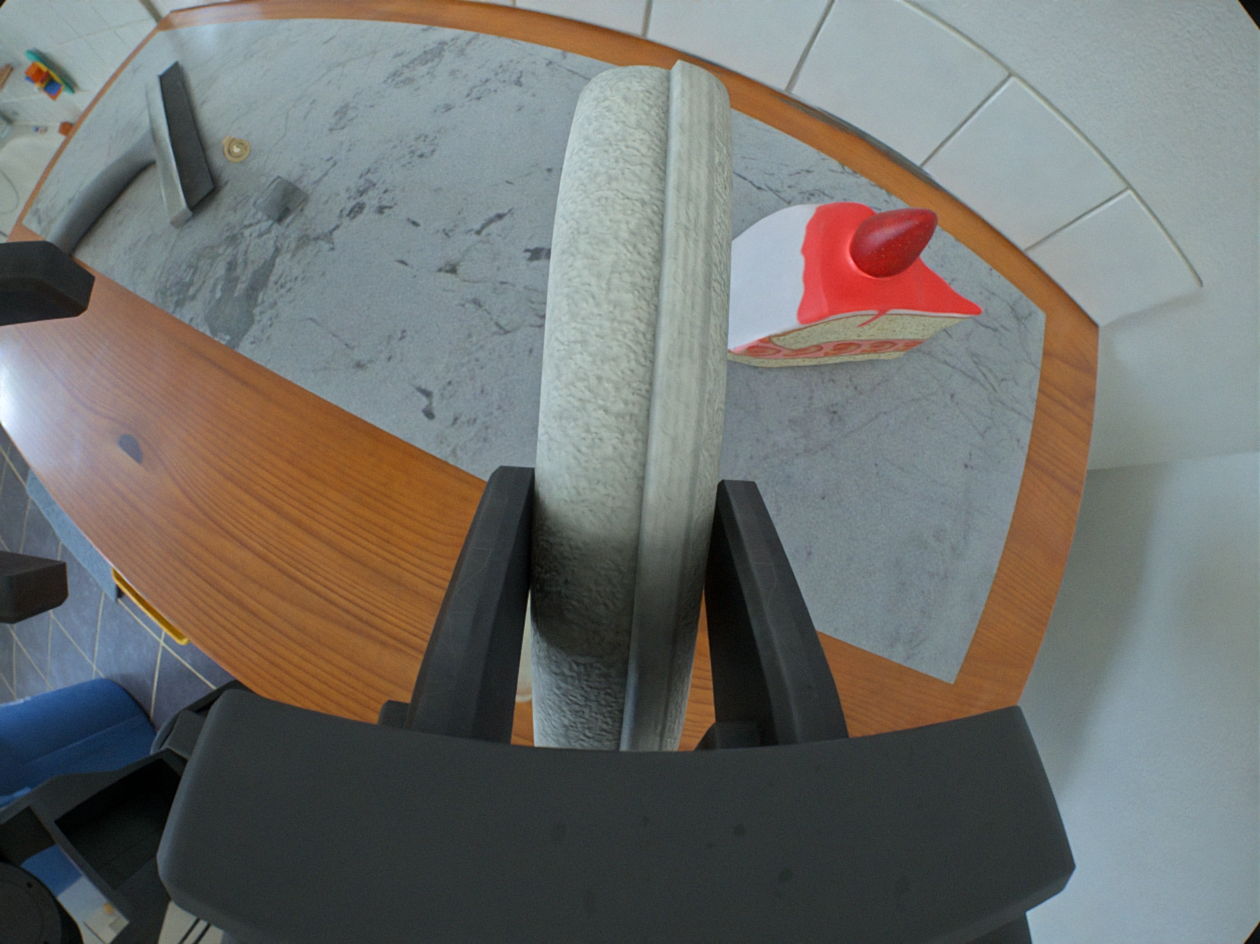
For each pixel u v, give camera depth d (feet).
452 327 0.673
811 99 0.735
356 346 0.660
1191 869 0.340
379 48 0.703
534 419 0.673
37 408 0.590
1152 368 0.767
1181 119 0.273
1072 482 0.750
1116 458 1.185
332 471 0.650
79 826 0.537
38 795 0.447
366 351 0.661
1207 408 0.687
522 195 0.696
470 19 0.727
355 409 0.654
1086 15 0.264
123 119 0.644
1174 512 0.907
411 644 0.641
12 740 1.341
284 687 0.617
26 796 0.409
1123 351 0.809
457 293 0.677
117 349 0.624
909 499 0.707
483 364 0.673
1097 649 1.053
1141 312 0.671
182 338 0.640
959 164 0.685
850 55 0.592
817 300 0.503
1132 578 1.014
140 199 0.640
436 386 0.666
